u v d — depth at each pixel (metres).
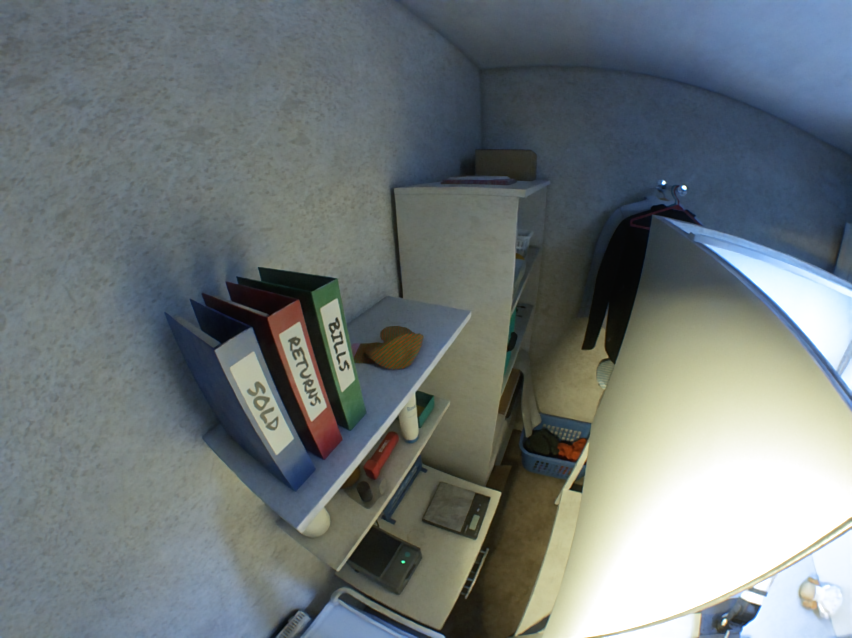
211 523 0.373
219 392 0.266
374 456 0.684
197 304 0.301
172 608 0.224
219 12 0.215
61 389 0.156
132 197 0.231
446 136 0.994
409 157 0.805
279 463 0.284
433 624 0.580
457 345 0.867
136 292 0.264
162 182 0.265
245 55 0.298
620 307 1.186
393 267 0.846
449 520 0.910
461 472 1.170
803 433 0.087
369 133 0.626
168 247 0.298
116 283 0.234
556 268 1.494
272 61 0.346
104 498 0.188
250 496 0.469
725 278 0.298
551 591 0.894
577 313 1.541
